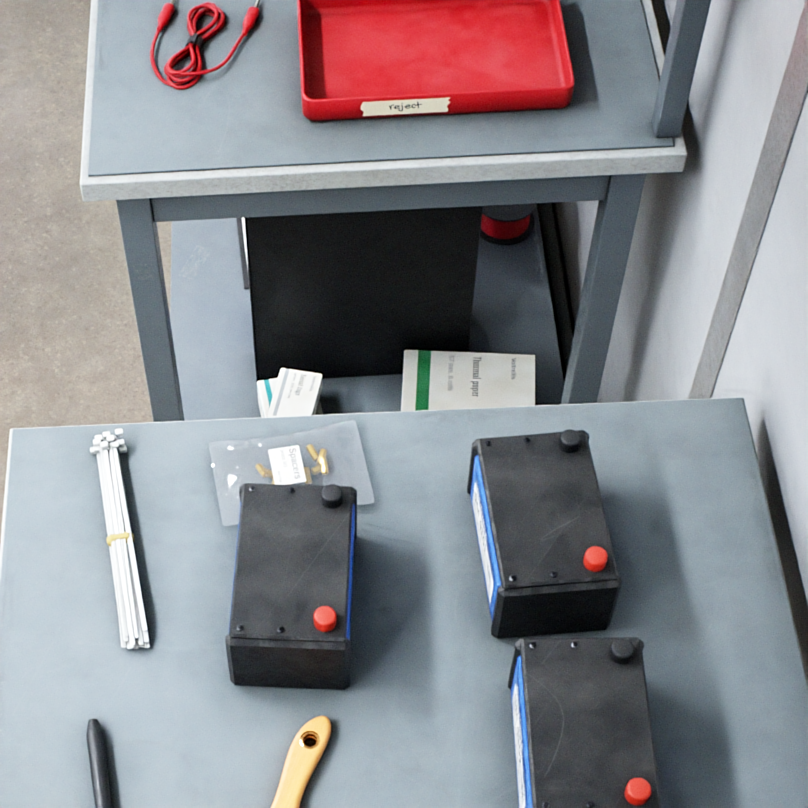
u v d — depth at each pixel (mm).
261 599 1212
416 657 1264
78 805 1217
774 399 1357
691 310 1632
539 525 1229
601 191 1616
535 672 1162
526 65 1610
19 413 2412
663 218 1738
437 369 2065
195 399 2150
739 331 1457
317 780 1214
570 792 1111
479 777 1205
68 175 2675
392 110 1576
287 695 1254
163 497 1364
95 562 1334
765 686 1228
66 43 2855
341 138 1578
